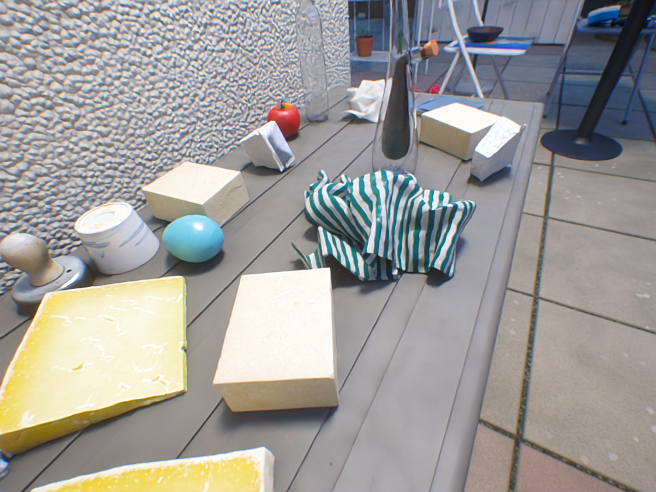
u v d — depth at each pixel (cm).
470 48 160.1
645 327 91.5
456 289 35.0
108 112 47.4
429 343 30.5
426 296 34.6
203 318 34.9
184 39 54.3
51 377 27.6
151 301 35.1
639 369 83.0
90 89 44.7
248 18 64.5
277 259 41.0
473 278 36.0
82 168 46.5
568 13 312.4
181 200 43.5
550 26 324.1
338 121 73.0
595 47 317.0
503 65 293.9
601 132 182.0
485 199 46.9
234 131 69.5
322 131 69.5
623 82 239.0
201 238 37.5
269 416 26.6
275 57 74.1
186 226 37.4
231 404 26.1
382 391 27.5
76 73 42.9
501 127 47.4
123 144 50.5
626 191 139.5
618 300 98.8
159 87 52.9
